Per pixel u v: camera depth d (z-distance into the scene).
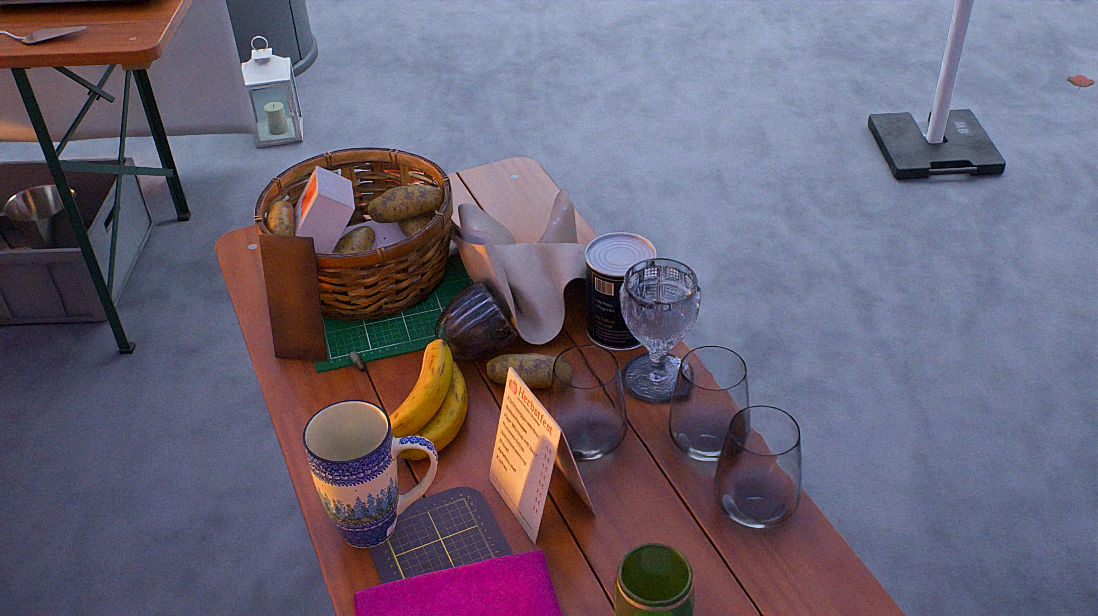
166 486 2.225
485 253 1.305
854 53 3.551
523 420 1.102
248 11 3.357
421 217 1.434
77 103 3.031
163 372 2.490
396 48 3.696
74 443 2.327
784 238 2.795
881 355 2.447
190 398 2.421
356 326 1.395
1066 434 2.245
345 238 1.394
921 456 2.214
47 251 2.491
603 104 3.355
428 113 3.351
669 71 3.502
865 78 3.421
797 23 3.732
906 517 2.096
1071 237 2.755
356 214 1.531
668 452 1.214
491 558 1.097
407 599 1.063
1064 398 2.324
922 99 3.309
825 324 2.534
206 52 2.945
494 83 3.483
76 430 2.357
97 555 2.096
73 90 3.005
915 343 2.473
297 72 3.564
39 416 2.394
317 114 3.371
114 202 2.516
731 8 3.841
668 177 3.031
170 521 2.154
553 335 1.351
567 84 3.461
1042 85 3.348
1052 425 2.266
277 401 1.299
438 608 1.054
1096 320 2.511
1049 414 2.290
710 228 2.840
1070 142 3.095
